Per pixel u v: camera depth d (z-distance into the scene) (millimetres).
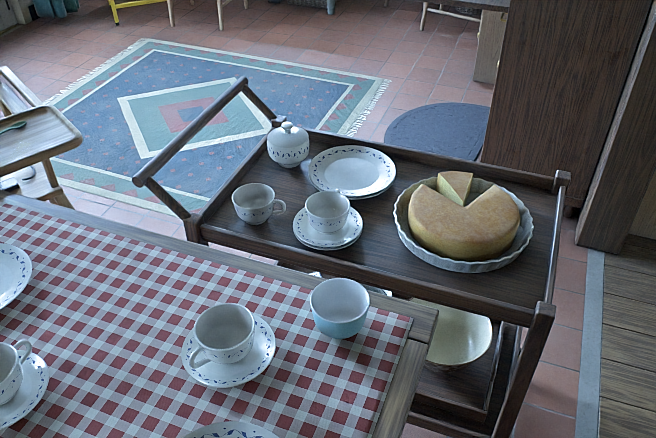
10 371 828
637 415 1614
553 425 1596
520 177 1300
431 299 1059
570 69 1906
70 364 862
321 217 1109
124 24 3808
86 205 2355
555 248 1106
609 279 2016
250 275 1001
